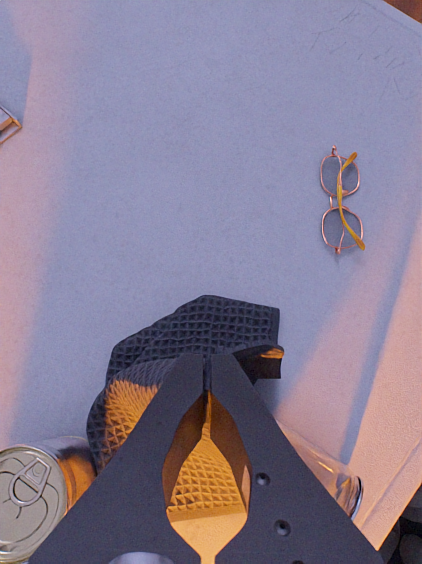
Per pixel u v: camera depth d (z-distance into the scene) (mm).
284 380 424
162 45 556
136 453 129
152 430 136
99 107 524
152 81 538
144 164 500
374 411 415
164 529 111
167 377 156
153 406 145
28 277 455
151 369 283
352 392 421
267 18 571
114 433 372
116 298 449
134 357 418
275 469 126
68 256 463
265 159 504
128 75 540
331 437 408
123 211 481
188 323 420
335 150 493
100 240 469
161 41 558
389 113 525
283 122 520
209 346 423
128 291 451
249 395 150
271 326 431
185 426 146
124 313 444
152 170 498
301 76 542
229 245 469
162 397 148
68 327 439
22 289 451
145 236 471
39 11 571
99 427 367
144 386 266
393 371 428
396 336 439
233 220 478
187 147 508
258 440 134
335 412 415
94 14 571
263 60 549
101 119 519
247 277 457
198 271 459
